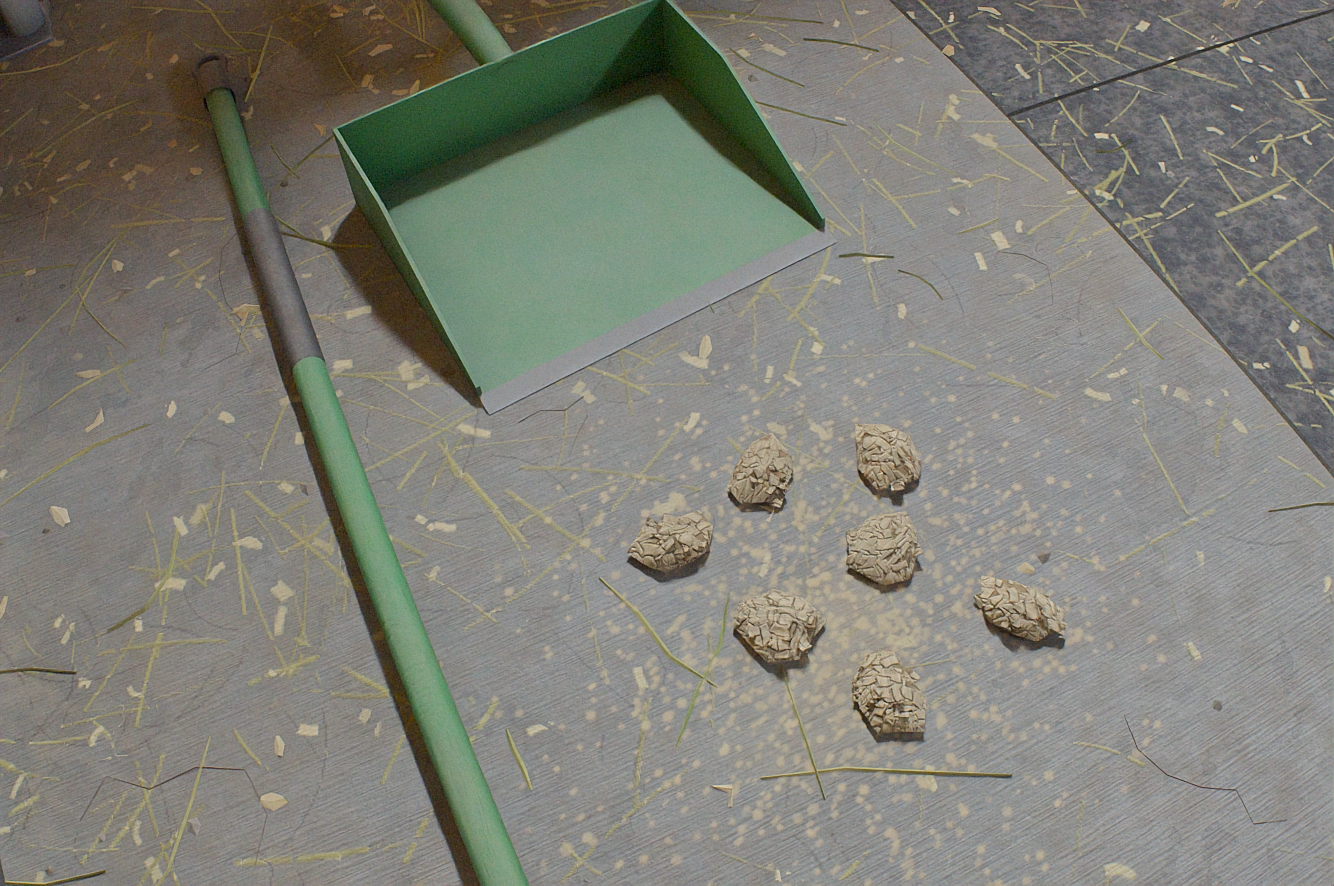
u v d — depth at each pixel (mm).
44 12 1029
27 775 609
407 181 859
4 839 588
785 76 919
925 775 599
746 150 864
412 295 800
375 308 794
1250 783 584
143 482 720
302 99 928
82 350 785
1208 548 666
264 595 672
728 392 743
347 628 658
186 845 587
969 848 575
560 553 682
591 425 732
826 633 647
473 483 711
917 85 909
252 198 828
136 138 914
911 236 815
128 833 591
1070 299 778
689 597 663
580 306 784
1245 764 590
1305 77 914
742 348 763
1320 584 649
